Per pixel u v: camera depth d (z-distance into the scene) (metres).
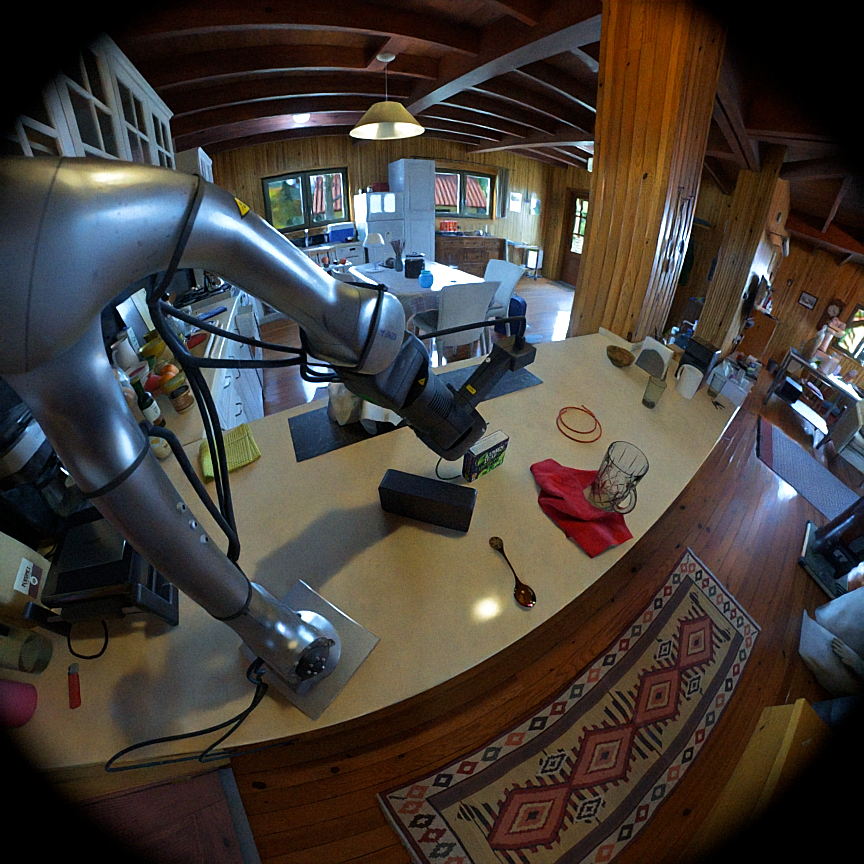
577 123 1.751
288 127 1.949
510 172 4.089
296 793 0.523
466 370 0.853
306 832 0.408
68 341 0.051
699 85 0.318
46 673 0.167
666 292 0.945
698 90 0.332
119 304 0.959
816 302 2.173
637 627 0.982
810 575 0.827
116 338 0.936
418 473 0.576
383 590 0.407
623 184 0.719
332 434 0.657
